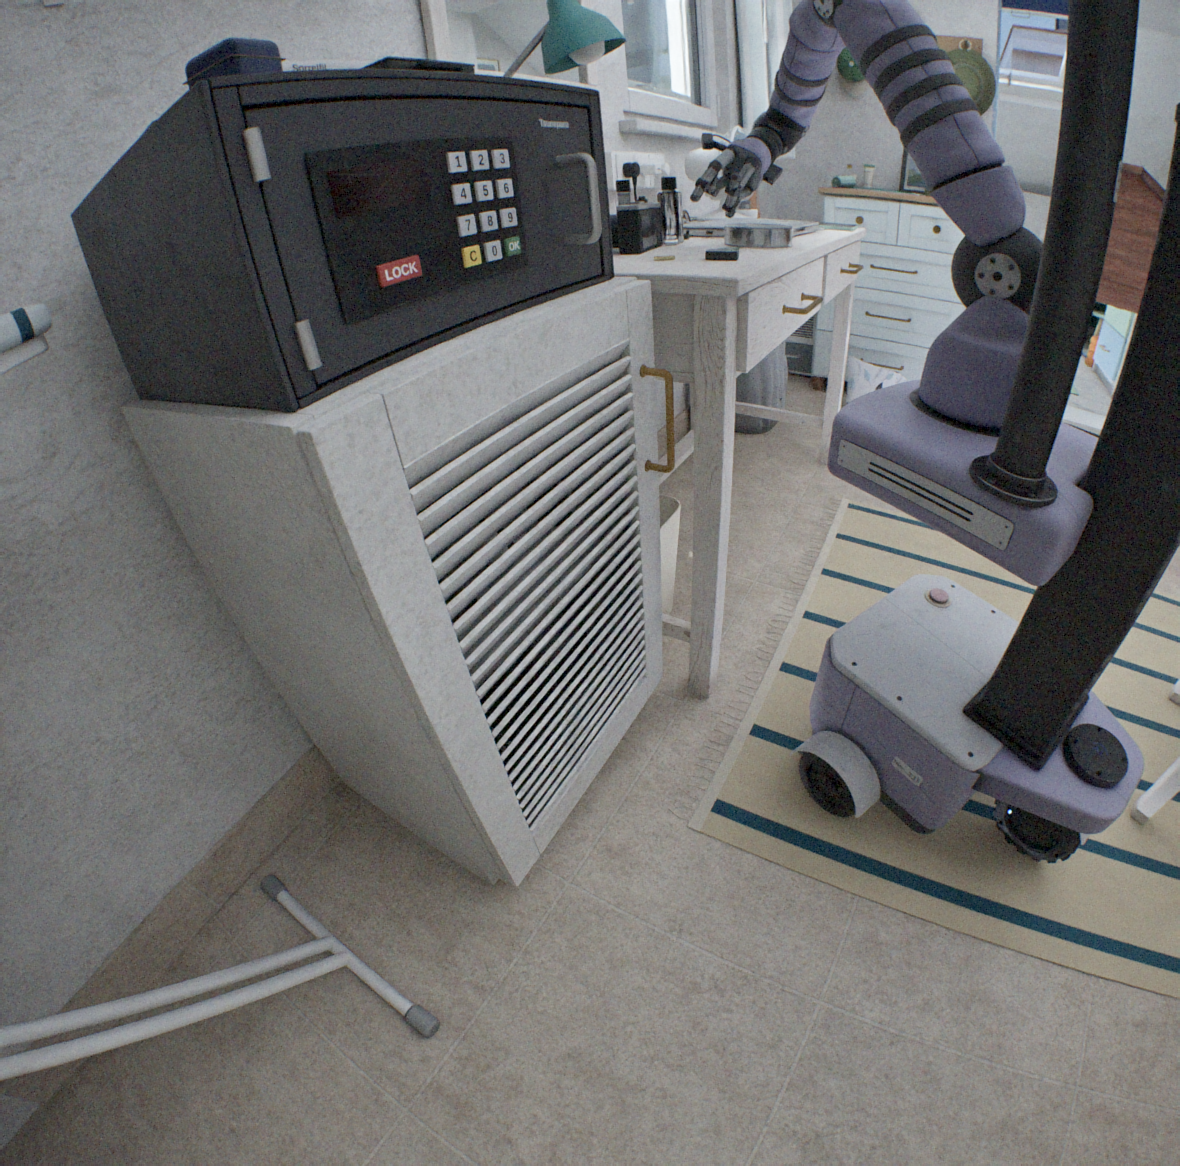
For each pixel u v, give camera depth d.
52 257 0.376
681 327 0.665
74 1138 0.444
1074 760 0.584
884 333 1.944
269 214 0.262
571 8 0.513
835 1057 0.576
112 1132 0.468
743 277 0.578
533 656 0.607
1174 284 0.290
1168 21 1.166
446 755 0.520
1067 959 0.593
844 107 1.754
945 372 0.541
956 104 0.384
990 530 0.469
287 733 0.861
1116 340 2.174
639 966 0.708
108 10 0.287
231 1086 0.560
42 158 0.319
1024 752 0.609
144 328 0.380
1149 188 0.763
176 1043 0.596
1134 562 0.420
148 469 0.559
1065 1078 0.473
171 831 0.690
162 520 0.594
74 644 0.523
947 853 0.765
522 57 0.567
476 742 0.557
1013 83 2.175
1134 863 0.670
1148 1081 0.425
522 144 0.406
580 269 0.537
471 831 0.655
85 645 0.537
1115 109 0.218
